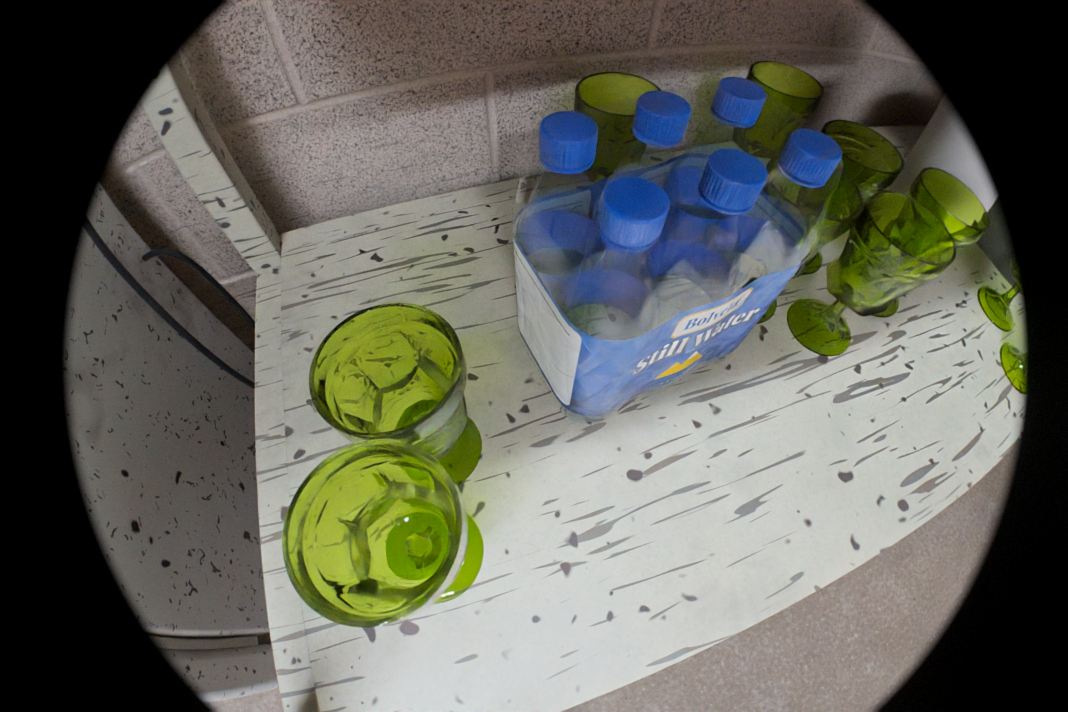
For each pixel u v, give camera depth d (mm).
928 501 331
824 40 520
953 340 419
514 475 340
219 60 332
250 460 515
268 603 300
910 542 543
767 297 297
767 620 499
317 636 276
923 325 428
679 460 349
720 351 359
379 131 460
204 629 329
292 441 348
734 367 395
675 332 271
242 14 306
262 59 350
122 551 264
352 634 279
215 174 349
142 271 384
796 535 319
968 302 449
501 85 462
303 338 399
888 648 472
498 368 388
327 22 347
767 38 501
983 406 378
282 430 371
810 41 518
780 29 492
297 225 522
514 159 554
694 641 282
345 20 351
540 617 290
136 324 361
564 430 360
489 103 479
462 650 277
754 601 295
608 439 357
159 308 330
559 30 427
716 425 365
